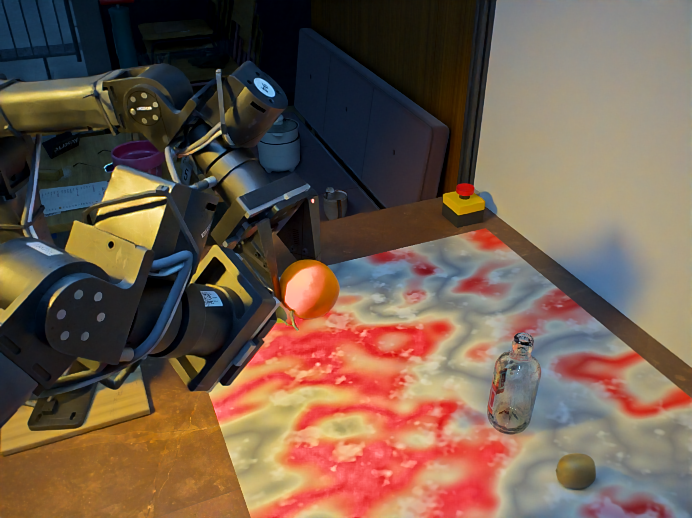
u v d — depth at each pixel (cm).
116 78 66.7
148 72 65.9
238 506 80.9
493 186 142.8
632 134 102.9
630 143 103.7
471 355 104.6
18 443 87.9
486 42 131.7
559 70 115.2
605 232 113.4
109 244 40.1
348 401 96.0
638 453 87.7
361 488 83.0
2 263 35.5
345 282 122.1
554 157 121.6
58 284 34.6
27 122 70.3
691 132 92.7
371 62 242.4
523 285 121.1
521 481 83.9
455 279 122.9
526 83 124.5
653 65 96.3
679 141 94.9
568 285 121.3
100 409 93.1
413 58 209.0
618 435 90.4
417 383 99.2
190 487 83.3
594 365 102.5
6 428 90.1
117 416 92.0
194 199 42.4
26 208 78.0
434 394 97.2
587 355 104.5
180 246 42.4
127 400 94.6
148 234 40.6
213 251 51.9
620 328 110.5
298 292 67.2
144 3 388.3
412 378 100.1
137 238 41.0
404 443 89.2
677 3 90.3
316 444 89.1
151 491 82.8
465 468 85.6
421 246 133.0
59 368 36.8
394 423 92.3
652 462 86.4
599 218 114.0
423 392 97.5
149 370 101.8
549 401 95.9
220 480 84.2
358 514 79.8
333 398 96.5
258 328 50.9
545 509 80.3
